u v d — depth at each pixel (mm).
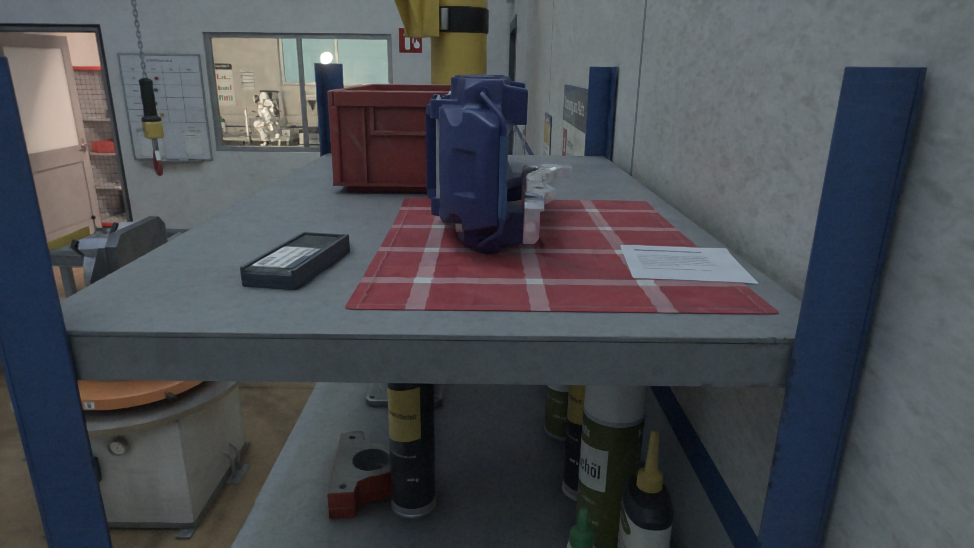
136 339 367
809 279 350
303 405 3599
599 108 1092
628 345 368
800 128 447
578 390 735
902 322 337
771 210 490
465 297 422
